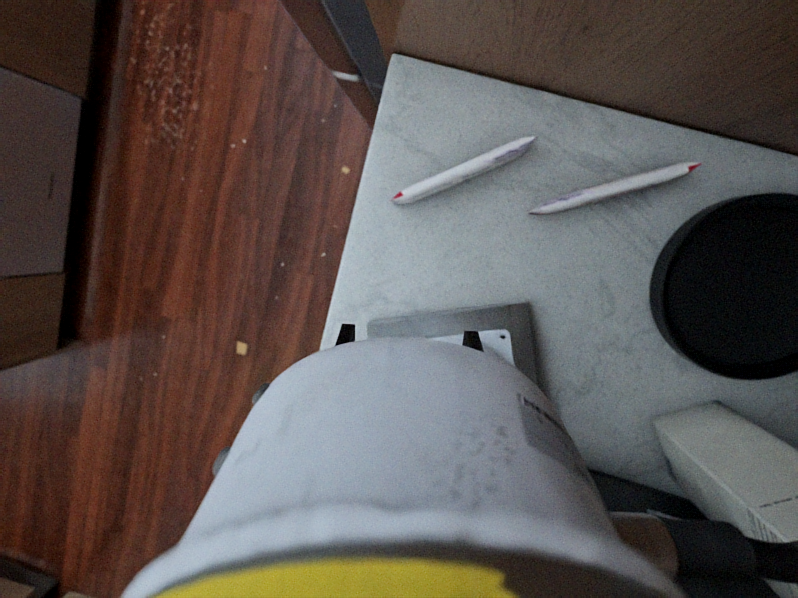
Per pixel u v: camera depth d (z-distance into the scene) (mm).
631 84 321
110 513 1622
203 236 1392
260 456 60
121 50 1320
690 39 247
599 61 300
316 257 1361
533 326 409
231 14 1265
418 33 335
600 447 422
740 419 361
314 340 1409
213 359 1463
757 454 316
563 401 418
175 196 1380
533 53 315
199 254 1404
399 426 60
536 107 376
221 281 1411
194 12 1276
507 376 79
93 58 1322
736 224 359
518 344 397
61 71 1162
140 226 1411
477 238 401
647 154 373
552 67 329
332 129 1288
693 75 284
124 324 1479
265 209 1353
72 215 1410
